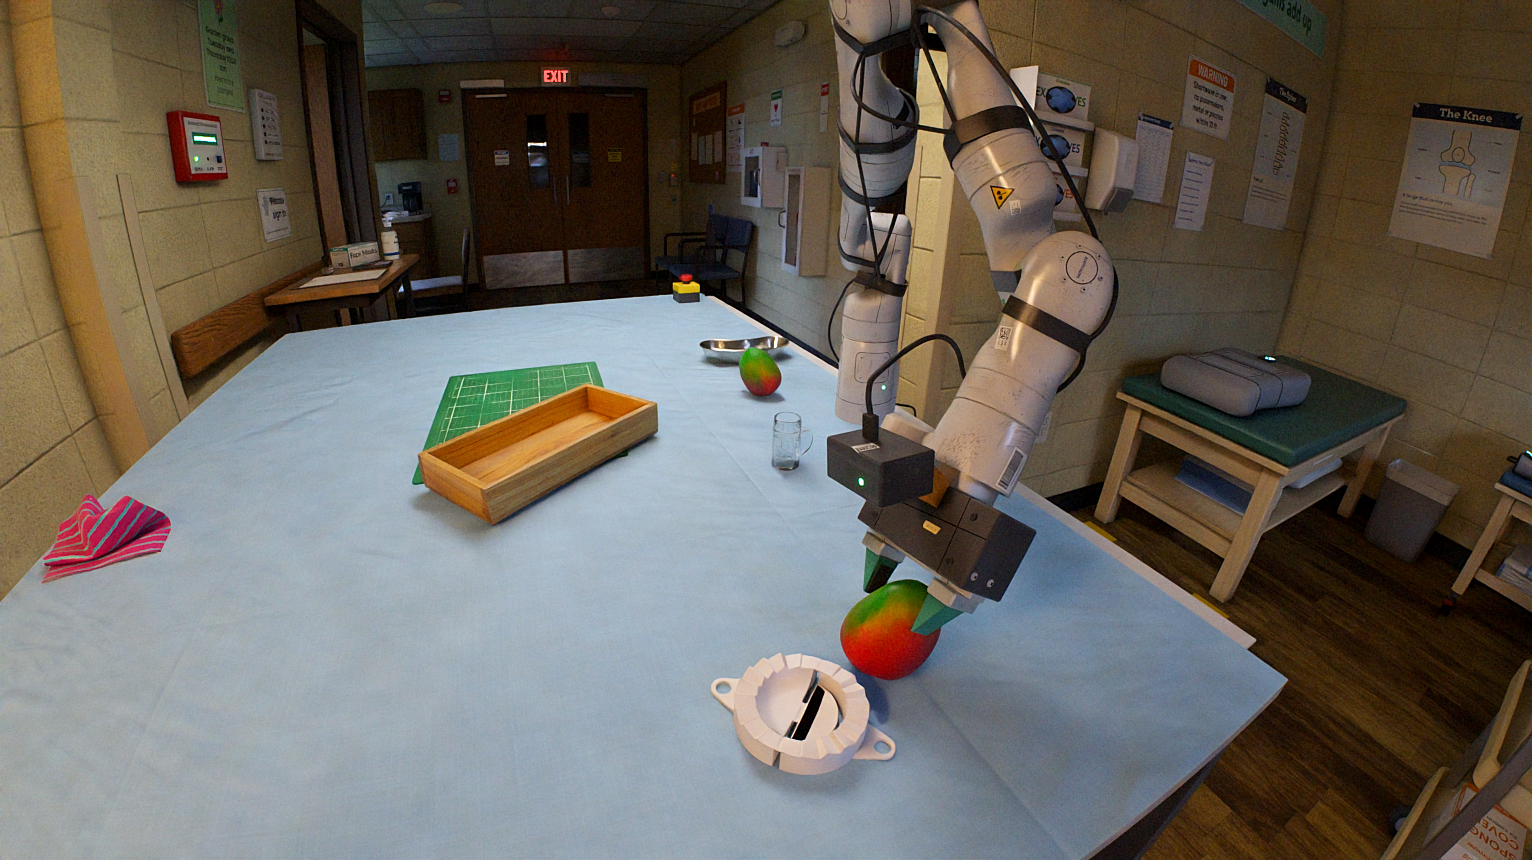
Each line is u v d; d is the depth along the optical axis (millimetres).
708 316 1581
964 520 390
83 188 762
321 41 2822
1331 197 2070
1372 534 1901
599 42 4760
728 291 5390
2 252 637
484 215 5840
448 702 410
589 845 318
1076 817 329
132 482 668
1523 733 557
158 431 1008
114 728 324
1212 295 2072
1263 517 1515
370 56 4402
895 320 862
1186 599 531
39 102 653
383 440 831
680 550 610
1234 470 1616
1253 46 1645
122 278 903
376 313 3498
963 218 1485
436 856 298
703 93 5310
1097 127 1526
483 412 931
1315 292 2231
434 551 587
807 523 663
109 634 409
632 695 432
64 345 809
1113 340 1921
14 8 562
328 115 2893
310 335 1410
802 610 529
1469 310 1585
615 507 684
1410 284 1806
